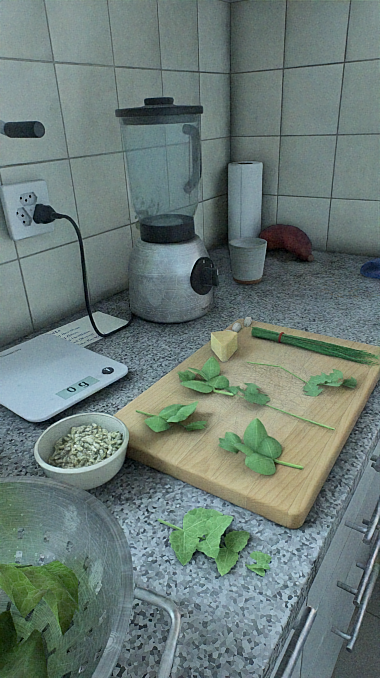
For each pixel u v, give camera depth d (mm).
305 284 1043
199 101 1148
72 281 928
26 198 787
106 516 336
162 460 507
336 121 1135
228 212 1282
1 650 326
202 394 616
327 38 1080
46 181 828
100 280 993
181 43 1049
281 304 943
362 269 1077
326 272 1111
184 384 610
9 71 731
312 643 730
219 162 1282
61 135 834
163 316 858
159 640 356
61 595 299
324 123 1151
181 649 350
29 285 844
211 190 1279
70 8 797
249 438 510
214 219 1324
